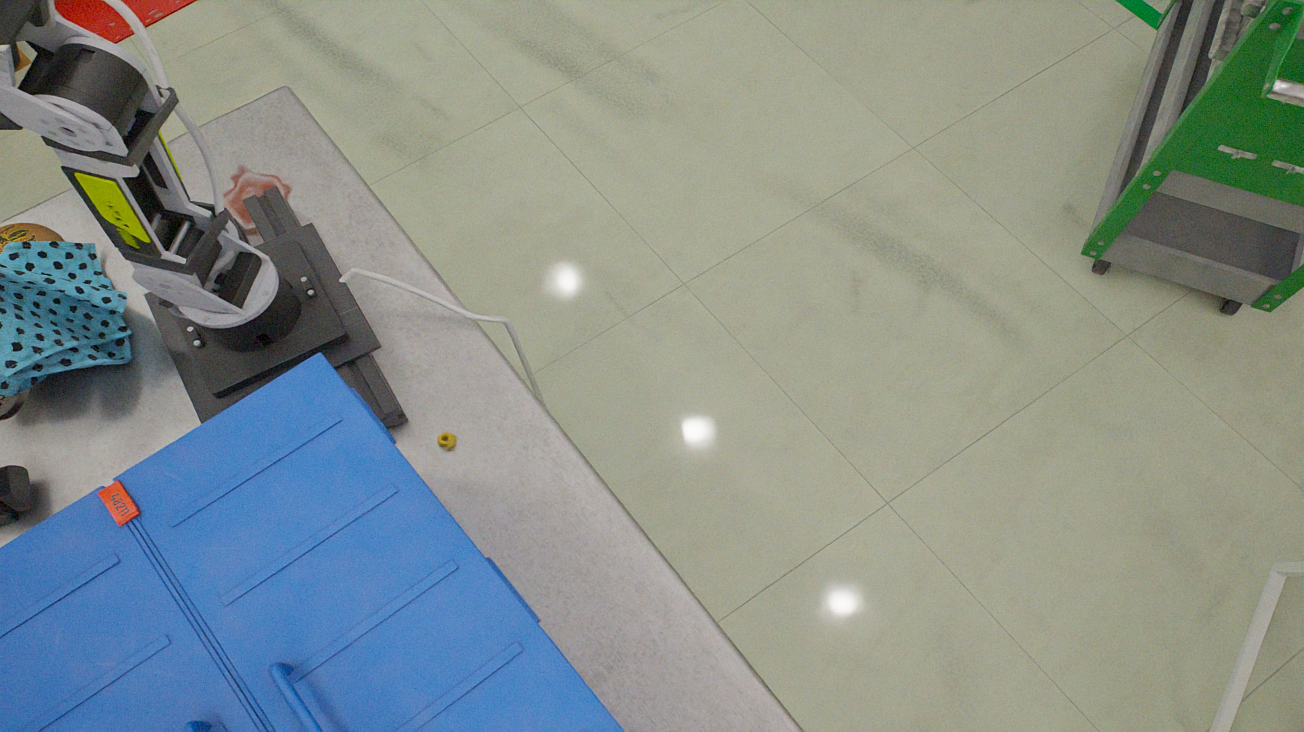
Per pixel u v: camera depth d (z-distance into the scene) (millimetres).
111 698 644
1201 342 1884
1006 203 2035
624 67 2218
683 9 2294
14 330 924
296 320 993
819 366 1876
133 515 696
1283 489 1752
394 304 1073
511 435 1002
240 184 1149
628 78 2203
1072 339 1892
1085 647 1636
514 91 2192
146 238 787
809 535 1729
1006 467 1779
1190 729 1577
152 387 1033
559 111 2164
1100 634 1645
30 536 694
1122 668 1620
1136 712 1590
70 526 697
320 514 698
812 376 1867
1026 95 2162
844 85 2183
